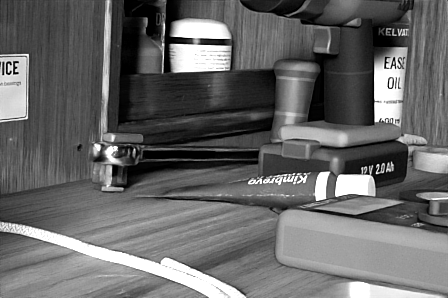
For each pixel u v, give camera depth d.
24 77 0.704
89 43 0.762
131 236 0.588
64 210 0.658
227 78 0.971
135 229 0.608
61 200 0.693
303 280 0.503
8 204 0.671
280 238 0.522
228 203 0.707
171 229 0.612
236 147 0.860
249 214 0.669
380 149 0.784
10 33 0.687
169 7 1.242
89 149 0.715
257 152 0.873
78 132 0.765
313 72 0.918
